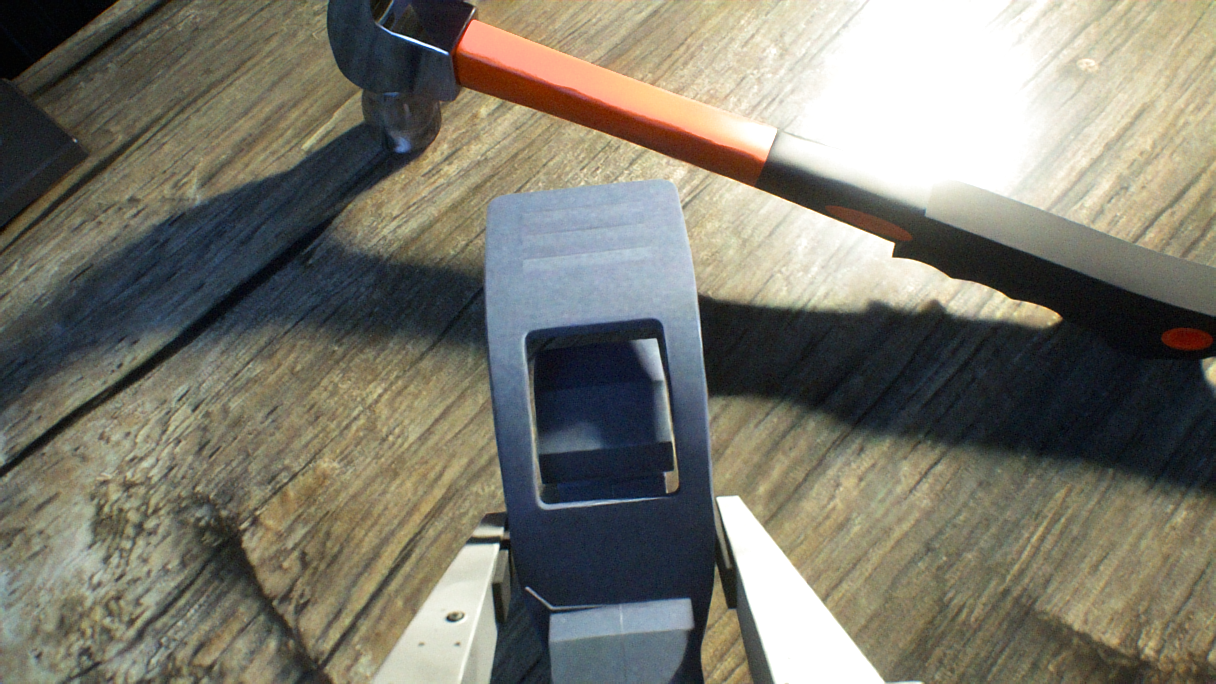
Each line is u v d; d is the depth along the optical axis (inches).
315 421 12.12
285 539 11.40
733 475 11.43
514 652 10.60
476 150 14.08
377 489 11.63
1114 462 11.21
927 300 12.41
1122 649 10.20
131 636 10.94
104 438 12.19
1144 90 13.86
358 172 14.02
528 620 10.76
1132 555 10.68
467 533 11.29
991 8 14.82
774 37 14.80
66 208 14.06
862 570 10.79
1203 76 13.92
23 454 12.15
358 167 14.07
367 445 11.92
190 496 11.73
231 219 13.76
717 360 12.18
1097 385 11.69
